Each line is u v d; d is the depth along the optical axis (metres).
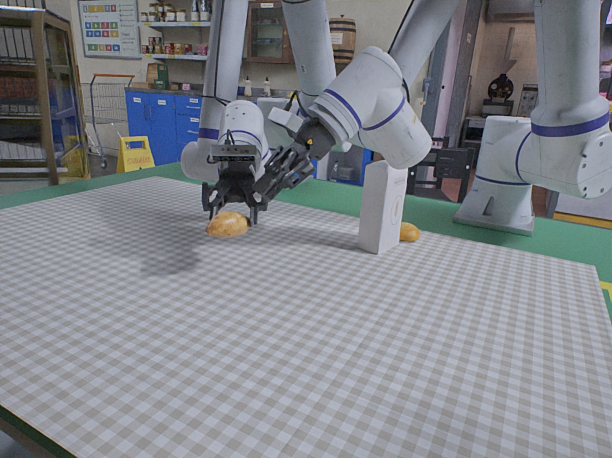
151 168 1.717
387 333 0.671
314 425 0.485
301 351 0.615
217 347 0.614
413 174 2.550
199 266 0.868
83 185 1.418
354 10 3.576
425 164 2.537
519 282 0.874
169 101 4.208
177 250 0.940
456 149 2.486
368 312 0.729
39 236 0.975
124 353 0.590
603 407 0.537
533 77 5.741
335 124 0.756
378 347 0.634
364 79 0.752
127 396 0.513
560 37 0.871
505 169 1.154
